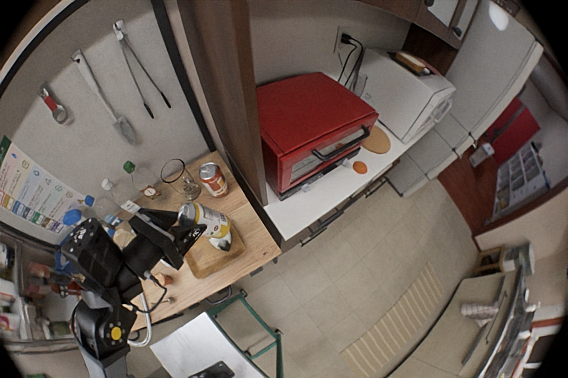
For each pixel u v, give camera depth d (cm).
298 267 126.9
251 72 16.5
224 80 21.5
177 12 20.2
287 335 104.4
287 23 35.3
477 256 116.9
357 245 133.2
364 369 85.9
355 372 85.4
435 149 92.4
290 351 98.5
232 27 11.0
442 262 120.7
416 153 110.3
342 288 119.1
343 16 38.0
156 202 53.8
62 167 23.9
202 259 46.1
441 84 45.4
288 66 50.3
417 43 53.3
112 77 21.7
